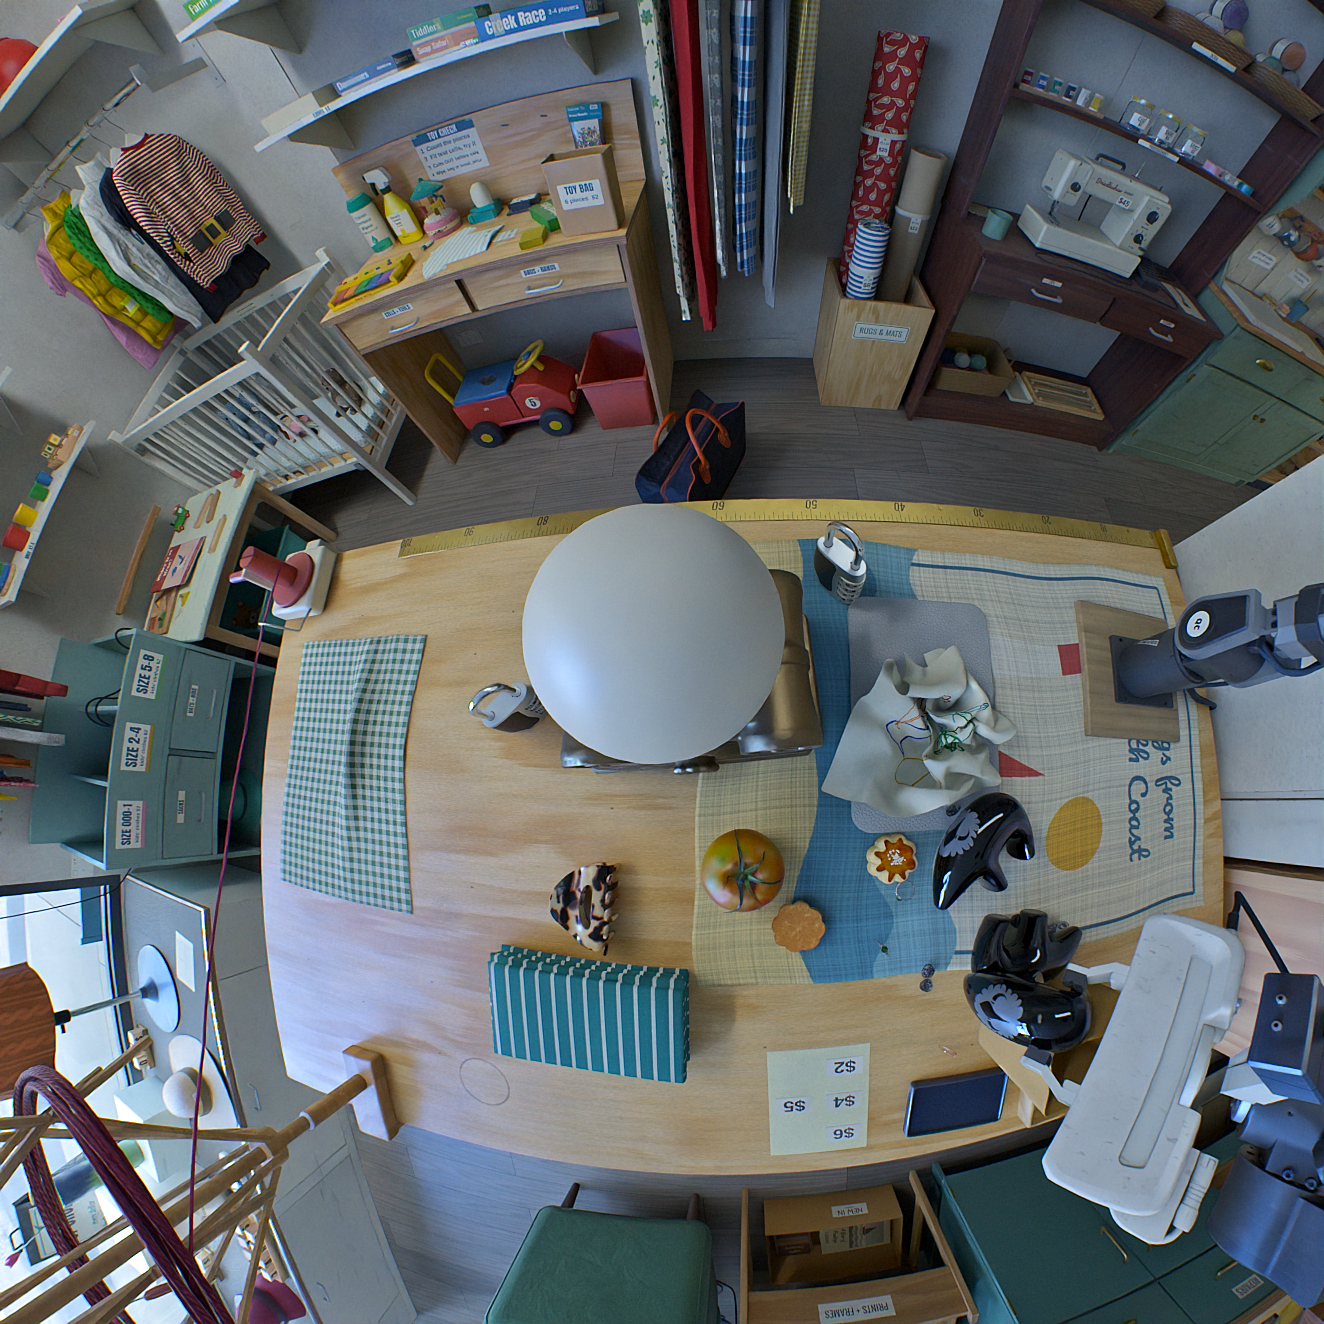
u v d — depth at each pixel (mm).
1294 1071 63
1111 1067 167
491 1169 924
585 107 587
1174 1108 126
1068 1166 135
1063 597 428
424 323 865
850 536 325
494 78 475
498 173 724
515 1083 312
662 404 1415
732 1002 341
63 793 515
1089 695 393
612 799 379
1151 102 421
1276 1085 71
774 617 214
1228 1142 598
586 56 456
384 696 395
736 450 1377
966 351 1413
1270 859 315
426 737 387
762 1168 297
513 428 1546
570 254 780
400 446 1546
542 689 196
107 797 534
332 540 1426
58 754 512
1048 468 1538
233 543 948
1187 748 391
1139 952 212
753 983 344
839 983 345
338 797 368
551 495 1465
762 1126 310
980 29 390
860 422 1552
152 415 727
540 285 851
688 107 498
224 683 965
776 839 373
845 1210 864
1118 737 385
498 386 1284
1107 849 369
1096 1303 343
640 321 1025
